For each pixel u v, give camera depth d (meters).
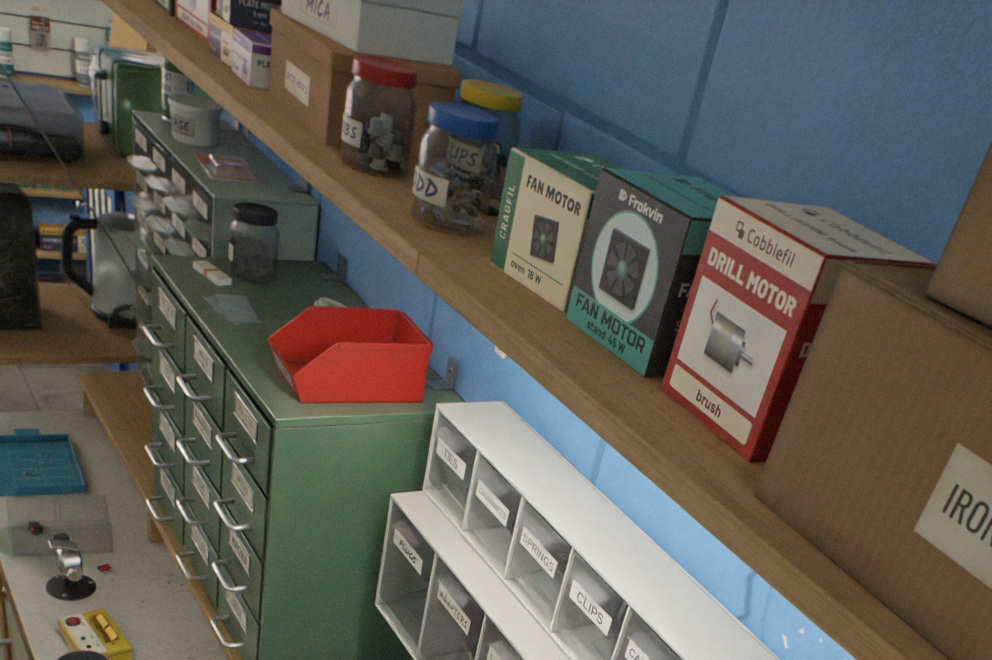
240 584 1.361
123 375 2.002
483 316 0.772
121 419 1.867
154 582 1.651
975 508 0.485
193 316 1.337
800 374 0.566
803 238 0.595
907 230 0.744
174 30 1.340
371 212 0.897
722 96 0.868
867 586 0.548
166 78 1.698
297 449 1.186
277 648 1.356
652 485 1.032
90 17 4.162
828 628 0.541
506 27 1.102
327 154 1.018
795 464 0.579
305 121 1.083
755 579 0.934
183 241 1.702
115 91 1.935
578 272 0.766
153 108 1.975
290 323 1.233
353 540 1.311
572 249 0.775
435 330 1.342
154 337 1.507
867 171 0.763
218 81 1.164
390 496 1.224
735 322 0.644
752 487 0.623
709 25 0.867
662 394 0.710
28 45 4.123
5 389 3.779
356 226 1.486
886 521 0.531
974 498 0.484
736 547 0.589
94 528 1.730
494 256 0.851
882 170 0.752
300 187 1.603
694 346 0.680
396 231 0.869
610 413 0.665
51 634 1.501
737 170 0.868
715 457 0.646
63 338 2.103
